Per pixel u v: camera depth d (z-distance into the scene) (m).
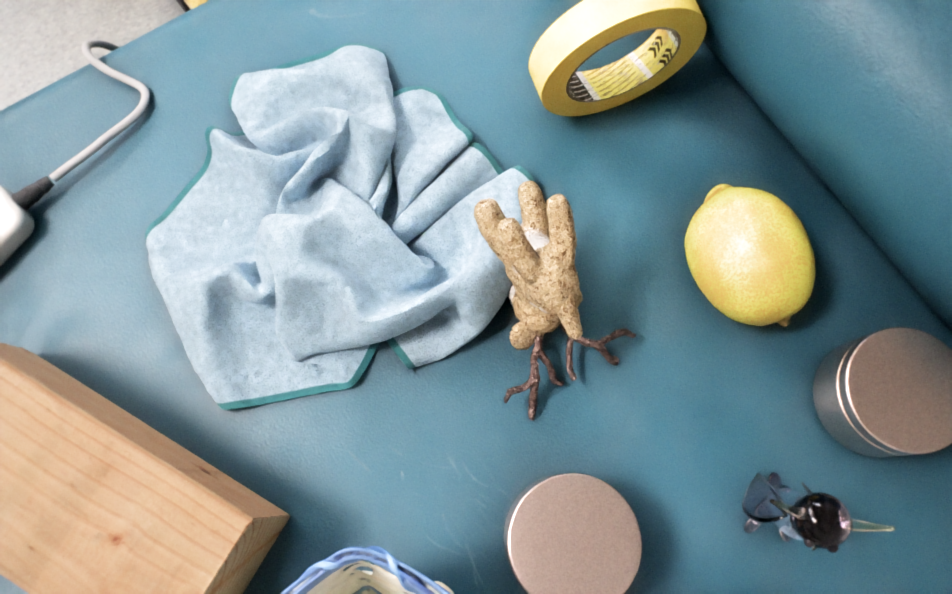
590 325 0.513
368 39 0.566
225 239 0.520
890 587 0.473
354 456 0.488
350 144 0.507
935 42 0.410
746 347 0.510
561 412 0.497
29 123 0.544
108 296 0.512
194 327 0.485
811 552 0.478
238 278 0.483
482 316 0.484
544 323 0.476
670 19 0.460
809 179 0.543
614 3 0.445
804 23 0.441
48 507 0.391
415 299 0.471
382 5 0.573
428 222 0.512
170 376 0.499
